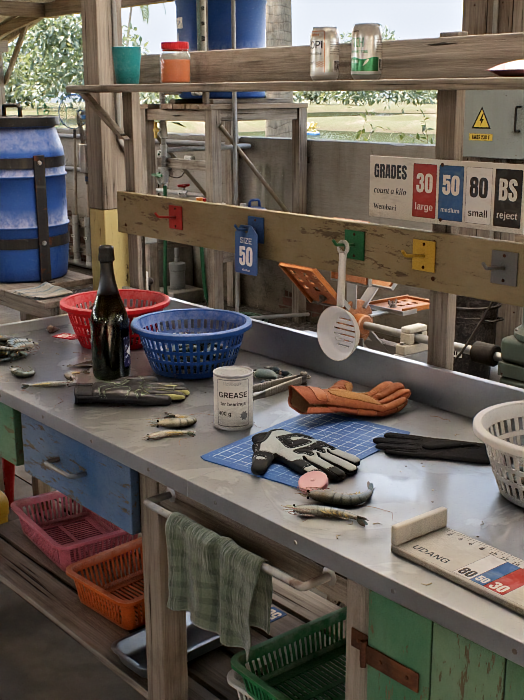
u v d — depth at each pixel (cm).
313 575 153.9
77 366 241.6
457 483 168.3
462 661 129.5
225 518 169.7
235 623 161.2
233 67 240.7
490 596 129.4
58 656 271.2
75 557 253.4
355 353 224.5
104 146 300.8
